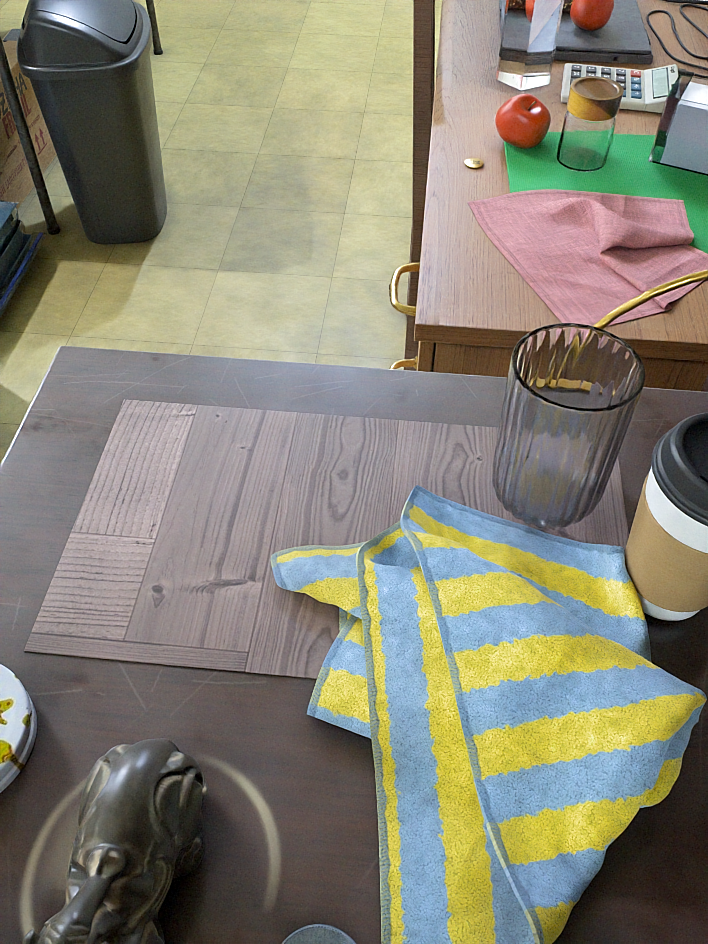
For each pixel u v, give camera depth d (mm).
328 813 373
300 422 528
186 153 2580
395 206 2397
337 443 517
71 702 406
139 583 450
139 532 472
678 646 428
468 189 1062
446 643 394
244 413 533
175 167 2526
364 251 2253
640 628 415
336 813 373
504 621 398
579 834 357
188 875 356
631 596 421
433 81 1631
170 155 2572
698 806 376
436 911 345
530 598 408
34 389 1898
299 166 2535
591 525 477
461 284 934
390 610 407
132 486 493
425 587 415
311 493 491
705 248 976
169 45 3083
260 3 3343
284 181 2479
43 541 468
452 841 363
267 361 567
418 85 1289
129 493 490
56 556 462
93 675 415
